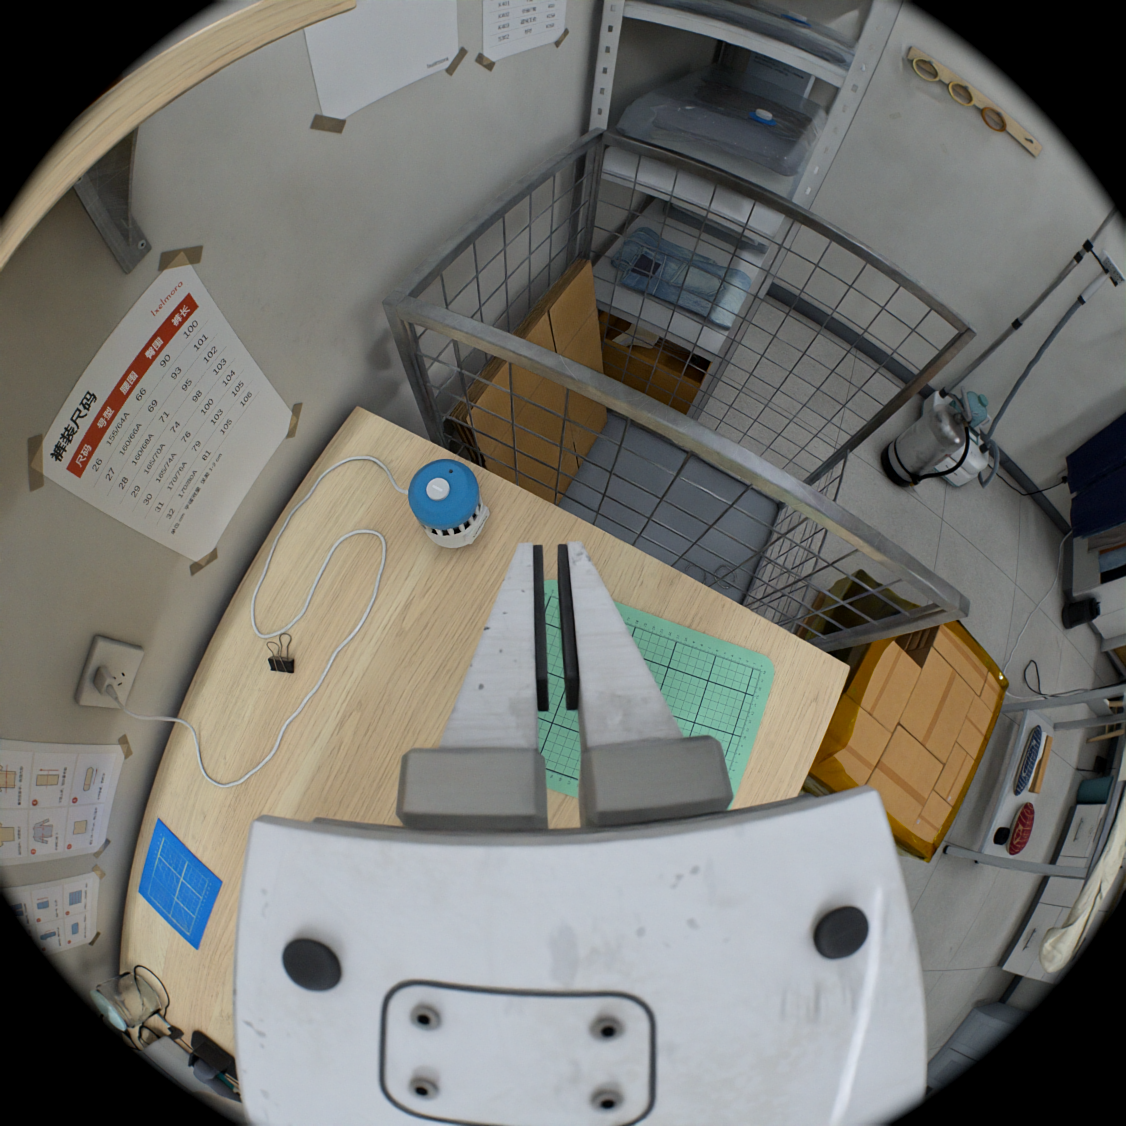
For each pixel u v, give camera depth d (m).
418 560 0.569
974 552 1.619
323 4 0.062
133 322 0.247
